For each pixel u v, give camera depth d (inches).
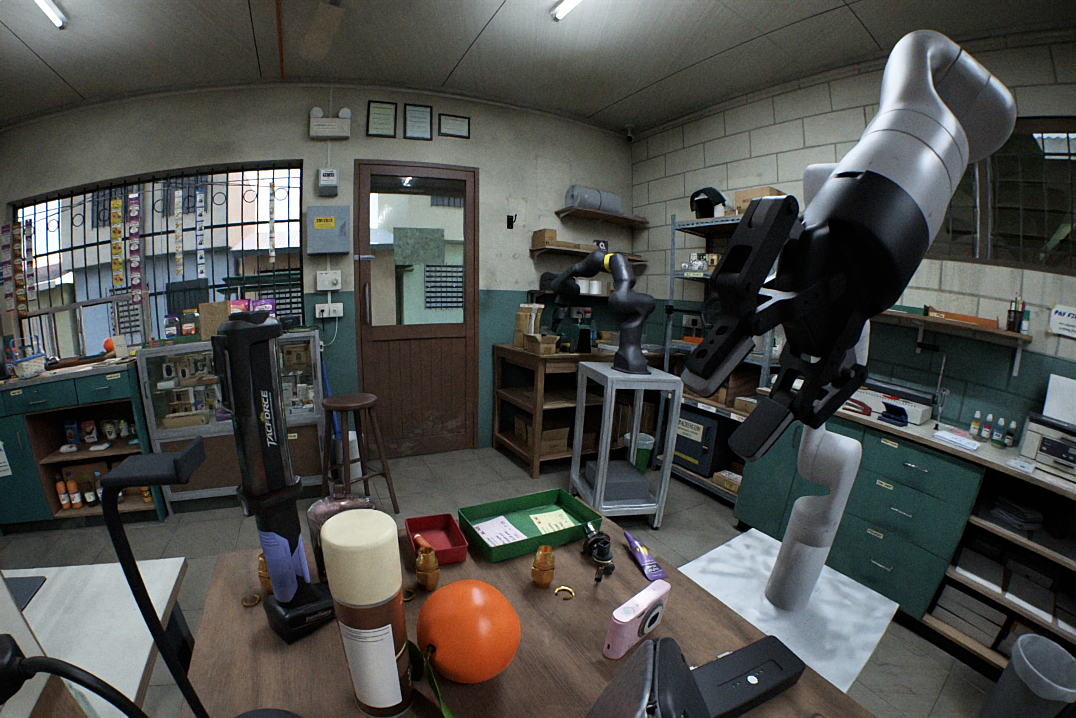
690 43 59.05
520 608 18.84
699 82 73.90
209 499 85.50
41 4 25.22
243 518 83.61
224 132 77.36
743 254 6.60
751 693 11.49
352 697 13.63
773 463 67.23
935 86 4.52
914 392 50.42
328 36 48.80
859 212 5.40
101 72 51.95
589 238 120.20
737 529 77.53
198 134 75.06
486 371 121.36
